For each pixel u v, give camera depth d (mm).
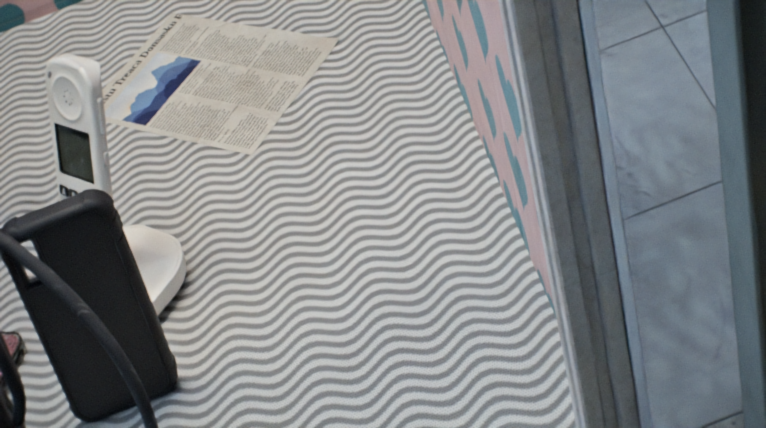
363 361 978
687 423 1891
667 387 1943
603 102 629
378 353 979
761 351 608
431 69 1201
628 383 722
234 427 965
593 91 625
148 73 1312
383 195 1099
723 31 533
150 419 685
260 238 1101
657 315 2042
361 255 1056
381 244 1059
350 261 1054
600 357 718
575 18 603
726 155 576
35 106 1323
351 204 1101
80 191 1025
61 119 1015
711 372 1942
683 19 2527
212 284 1077
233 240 1108
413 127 1150
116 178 1208
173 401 998
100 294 944
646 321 2039
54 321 947
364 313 1011
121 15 1402
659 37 2505
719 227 2135
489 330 967
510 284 994
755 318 600
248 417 968
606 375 725
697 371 1950
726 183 587
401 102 1179
